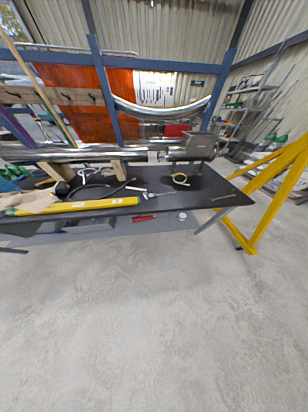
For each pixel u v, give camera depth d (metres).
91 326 0.662
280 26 1.947
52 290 0.789
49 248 1.024
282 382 0.536
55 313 0.701
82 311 0.710
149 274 0.877
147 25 2.451
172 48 2.735
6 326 0.656
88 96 0.676
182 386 0.523
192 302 0.754
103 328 0.657
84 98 0.681
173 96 3.440
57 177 0.580
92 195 0.543
